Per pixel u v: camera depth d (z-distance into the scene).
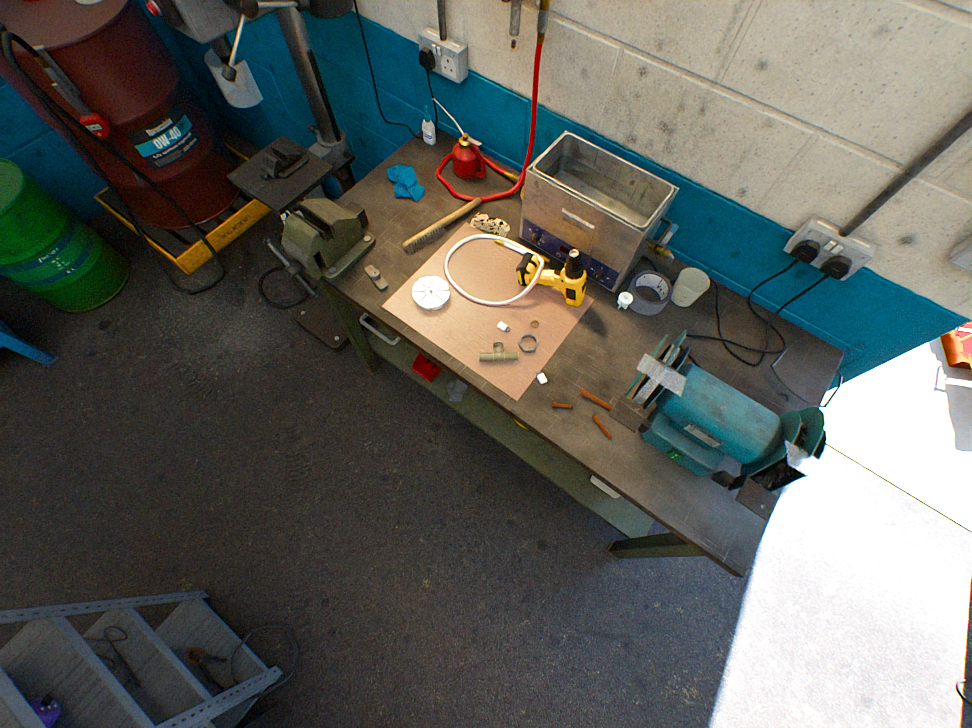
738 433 0.866
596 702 1.586
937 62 0.714
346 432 1.981
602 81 1.077
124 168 1.939
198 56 2.296
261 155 1.502
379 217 1.347
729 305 1.240
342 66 1.646
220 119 2.716
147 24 1.741
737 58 0.875
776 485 0.886
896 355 1.137
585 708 1.579
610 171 1.144
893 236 0.939
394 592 1.720
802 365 1.166
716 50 0.886
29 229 1.814
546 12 0.974
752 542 0.981
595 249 1.146
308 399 2.042
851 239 0.972
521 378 1.133
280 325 2.201
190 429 1.972
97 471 1.888
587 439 1.071
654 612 1.709
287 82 1.957
